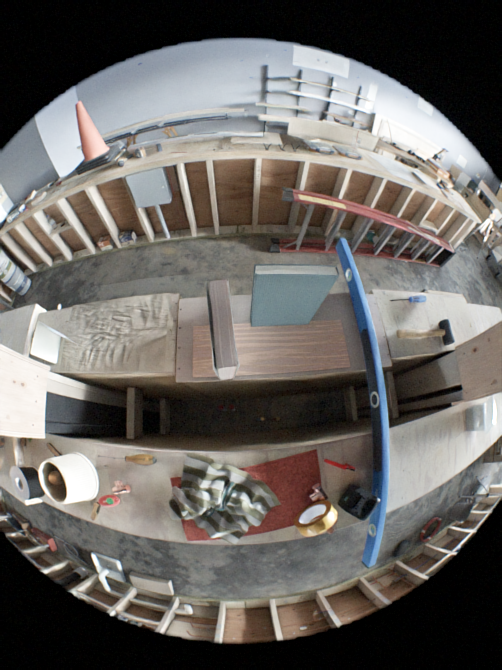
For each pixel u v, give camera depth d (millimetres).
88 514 455
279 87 2253
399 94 1316
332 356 641
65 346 662
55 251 1976
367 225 1658
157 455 547
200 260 1981
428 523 996
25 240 1499
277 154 1212
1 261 1393
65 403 572
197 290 1861
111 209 1675
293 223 1930
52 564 627
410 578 498
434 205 1372
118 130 1812
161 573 993
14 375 356
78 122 746
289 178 1560
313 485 509
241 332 671
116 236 1907
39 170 2009
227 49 1132
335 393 1544
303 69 1628
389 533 1065
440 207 1473
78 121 736
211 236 2068
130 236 1937
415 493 463
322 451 547
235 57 1419
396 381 974
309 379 724
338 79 1682
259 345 656
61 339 673
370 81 1356
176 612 642
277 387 888
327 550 1081
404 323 683
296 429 1227
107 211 1654
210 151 1199
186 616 625
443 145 2180
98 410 767
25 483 384
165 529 462
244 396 1252
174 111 2753
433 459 500
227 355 487
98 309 711
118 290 1887
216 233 2036
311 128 1275
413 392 830
